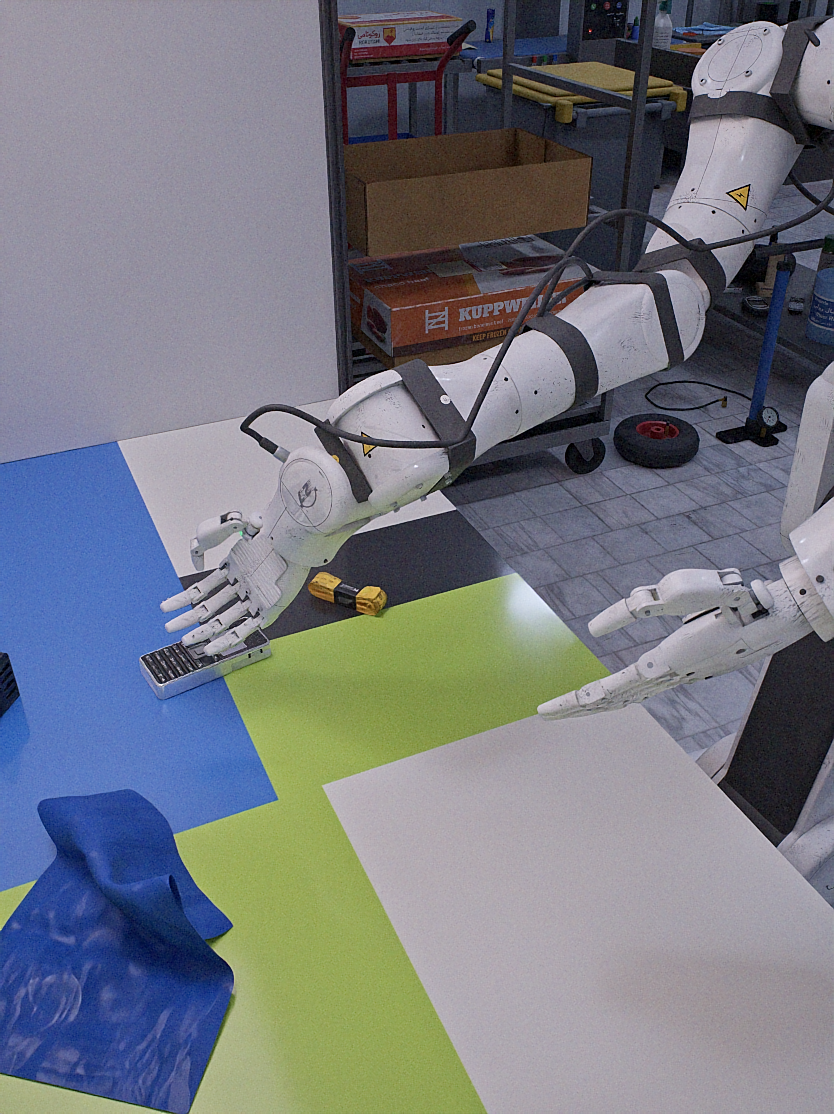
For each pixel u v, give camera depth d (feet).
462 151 8.793
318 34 4.507
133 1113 2.320
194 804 3.091
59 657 3.677
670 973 2.605
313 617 3.864
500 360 2.699
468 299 8.063
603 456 10.056
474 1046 2.447
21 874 2.879
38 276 4.532
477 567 4.134
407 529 4.377
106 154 4.396
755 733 4.055
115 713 3.429
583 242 11.663
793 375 12.055
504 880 2.849
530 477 10.069
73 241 4.519
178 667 3.523
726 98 3.174
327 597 3.938
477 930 2.715
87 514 4.499
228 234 4.789
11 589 4.030
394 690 3.515
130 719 3.404
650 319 3.057
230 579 3.318
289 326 5.153
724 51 3.258
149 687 3.538
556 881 2.845
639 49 7.857
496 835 2.983
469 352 8.360
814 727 3.800
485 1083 2.372
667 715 7.217
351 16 16.886
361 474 2.773
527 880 2.849
